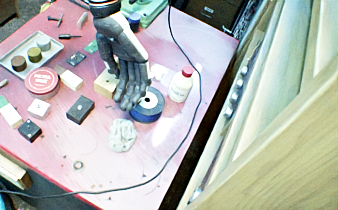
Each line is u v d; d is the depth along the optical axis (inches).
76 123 28.79
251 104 15.22
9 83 29.41
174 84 31.57
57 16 36.77
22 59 30.17
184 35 40.59
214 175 15.76
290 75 17.05
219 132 27.85
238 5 77.76
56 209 38.49
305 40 19.78
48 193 31.81
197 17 86.47
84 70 32.88
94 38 36.09
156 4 40.24
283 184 10.09
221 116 29.01
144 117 30.22
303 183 9.54
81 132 28.49
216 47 40.85
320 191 9.46
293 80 16.86
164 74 35.52
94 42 35.54
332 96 6.53
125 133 28.69
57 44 33.69
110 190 25.67
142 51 23.52
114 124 29.19
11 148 25.64
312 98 6.89
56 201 33.32
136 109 29.60
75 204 29.04
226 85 50.04
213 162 24.29
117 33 21.76
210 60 38.99
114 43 23.83
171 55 37.68
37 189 33.48
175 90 31.97
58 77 31.02
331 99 6.60
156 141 30.07
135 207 25.68
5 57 30.66
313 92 6.96
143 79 25.01
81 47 34.72
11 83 29.47
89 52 34.50
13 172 27.73
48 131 27.61
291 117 7.71
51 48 33.35
